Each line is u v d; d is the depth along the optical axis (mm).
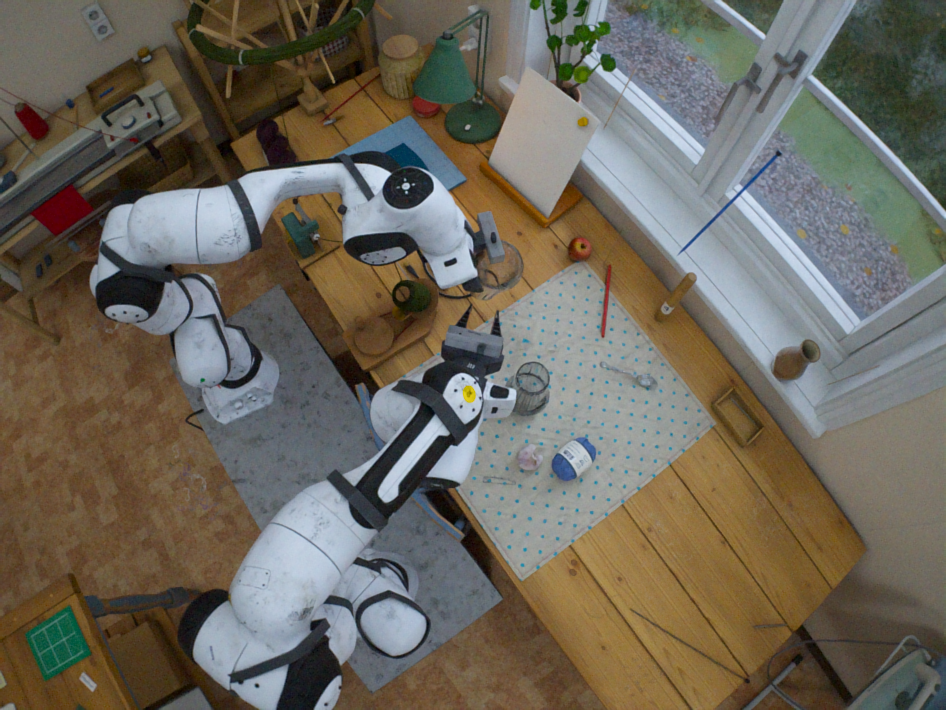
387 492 614
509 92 1440
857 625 1311
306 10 2108
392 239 769
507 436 1222
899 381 820
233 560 1808
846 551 1102
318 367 1391
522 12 1211
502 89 1539
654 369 1278
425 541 1234
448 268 844
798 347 1024
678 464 1195
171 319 919
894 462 931
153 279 719
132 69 1752
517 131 1347
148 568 1784
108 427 1982
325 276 1373
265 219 769
